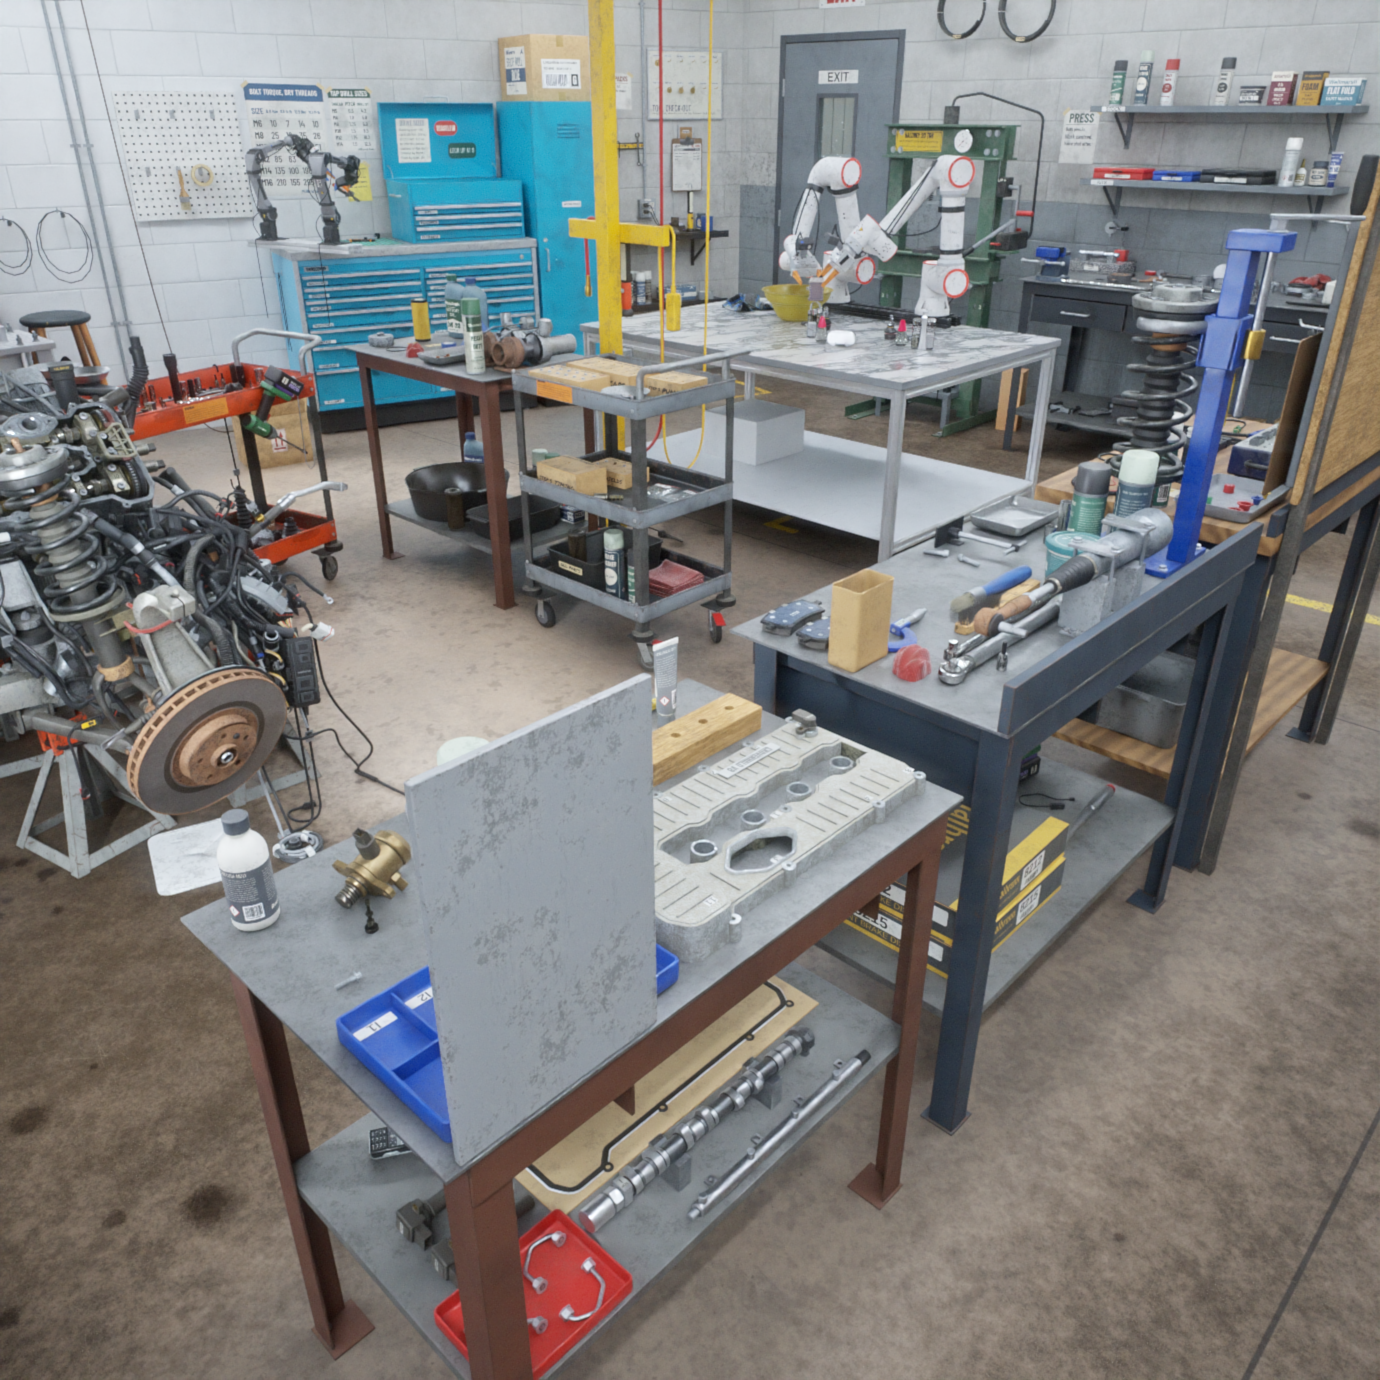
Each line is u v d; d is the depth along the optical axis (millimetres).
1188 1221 1902
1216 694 2578
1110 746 2847
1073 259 6105
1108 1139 2053
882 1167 1973
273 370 3894
